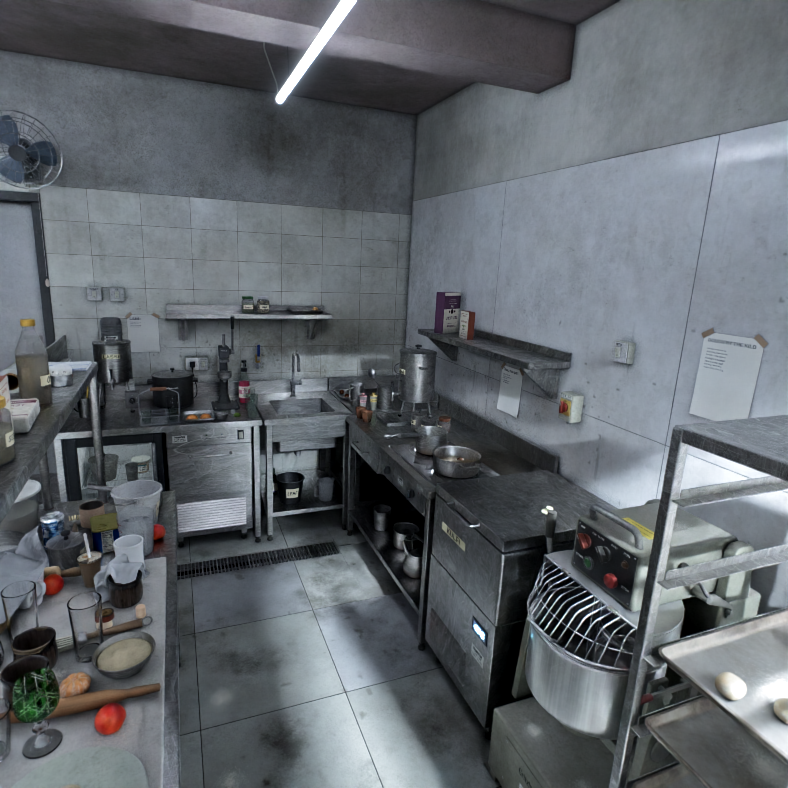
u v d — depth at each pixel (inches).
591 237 92.74
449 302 130.44
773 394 65.60
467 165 129.92
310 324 156.45
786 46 62.38
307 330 157.71
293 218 148.95
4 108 120.51
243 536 140.68
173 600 61.29
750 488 44.80
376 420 134.81
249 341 152.52
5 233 128.54
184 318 135.63
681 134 75.62
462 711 89.13
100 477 82.78
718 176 70.83
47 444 47.67
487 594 78.48
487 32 88.25
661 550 42.77
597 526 63.92
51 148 117.13
